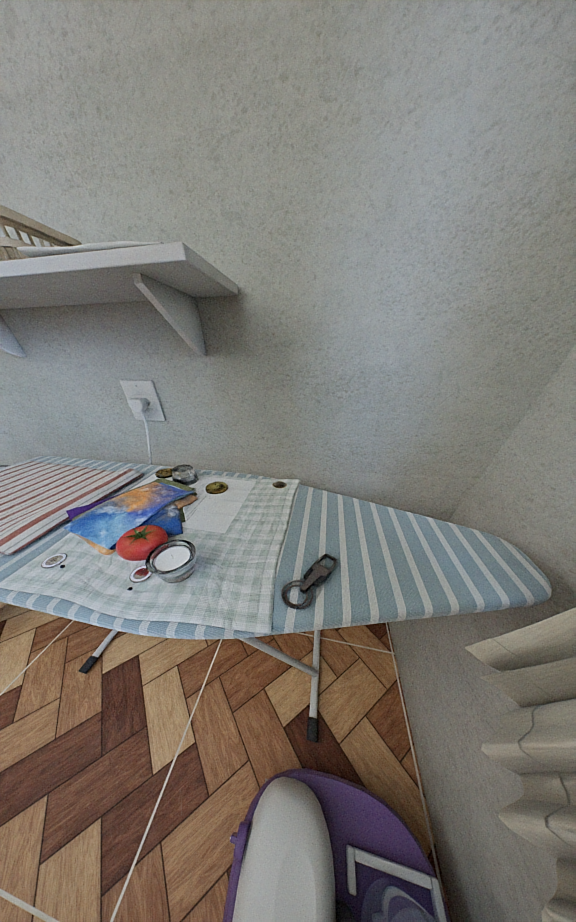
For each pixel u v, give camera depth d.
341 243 0.314
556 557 0.318
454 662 0.489
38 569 0.286
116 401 0.552
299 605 0.241
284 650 0.789
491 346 0.350
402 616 0.237
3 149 0.323
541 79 0.220
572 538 0.302
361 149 0.264
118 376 0.509
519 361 0.355
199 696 0.682
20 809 0.513
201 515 0.382
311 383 0.436
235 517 0.378
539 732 0.151
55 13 0.249
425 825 0.492
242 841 0.399
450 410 0.417
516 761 0.158
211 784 0.541
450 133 0.247
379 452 0.498
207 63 0.250
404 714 0.646
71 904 0.423
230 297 0.377
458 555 0.303
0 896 0.430
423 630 0.623
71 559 0.300
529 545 0.359
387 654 0.776
